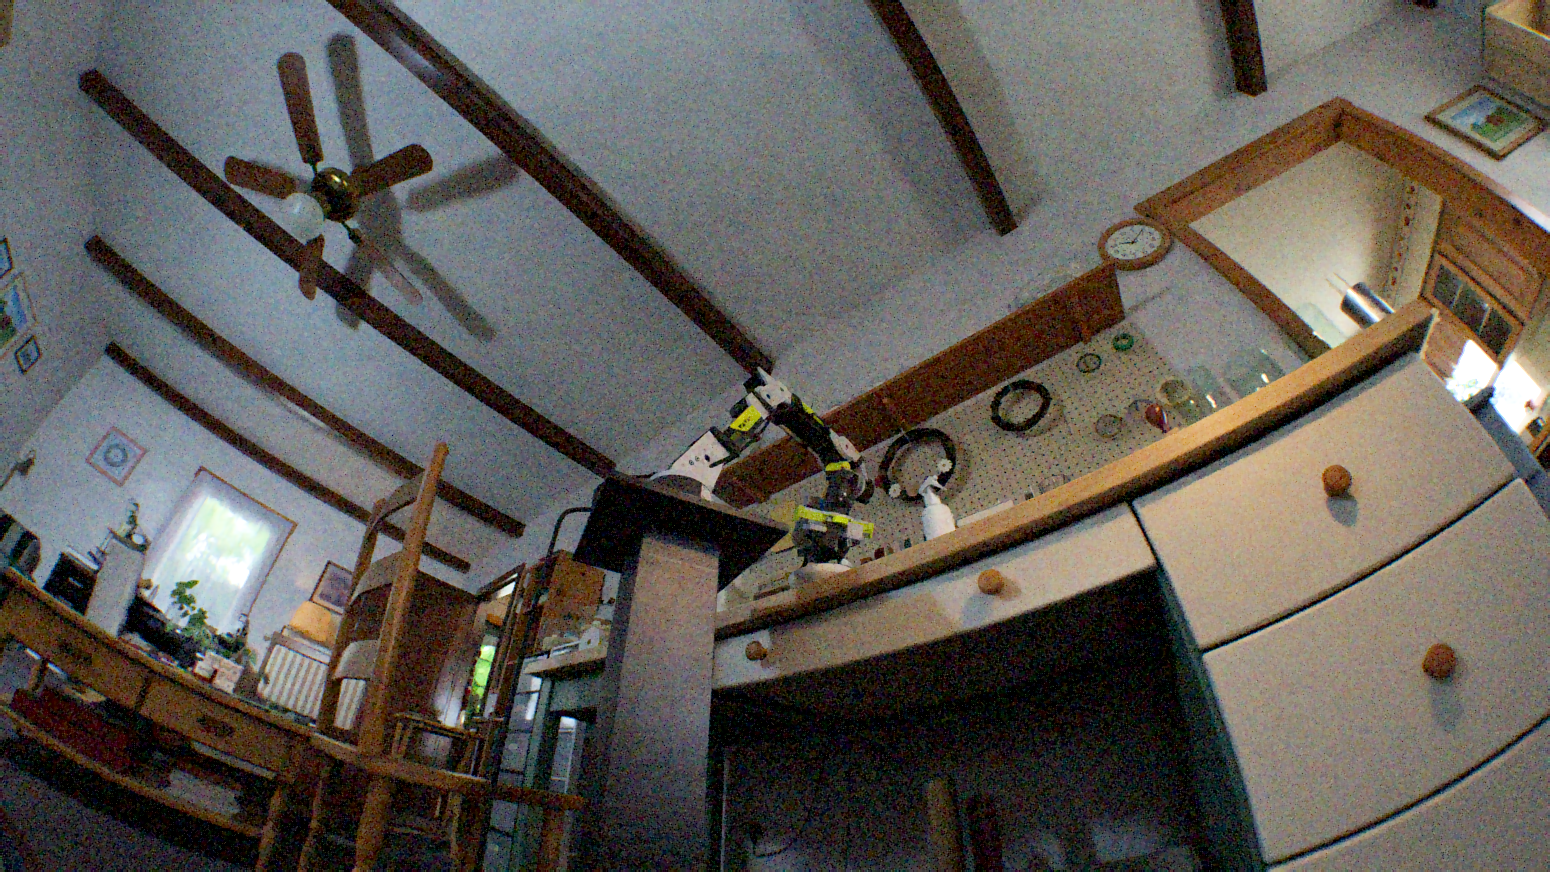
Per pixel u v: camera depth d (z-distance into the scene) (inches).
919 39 52.80
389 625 20.87
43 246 38.79
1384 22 29.81
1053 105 61.02
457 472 134.41
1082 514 19.45
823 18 54.59
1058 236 66.28
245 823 25.61
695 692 17.60
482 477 136.12
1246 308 40.01
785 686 29.45
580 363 103.28
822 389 85.99
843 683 29.09
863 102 63.80
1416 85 25.34
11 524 39.16
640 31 55.46
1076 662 29.67
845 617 25.04
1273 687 10.68
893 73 60.16
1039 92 59.81
